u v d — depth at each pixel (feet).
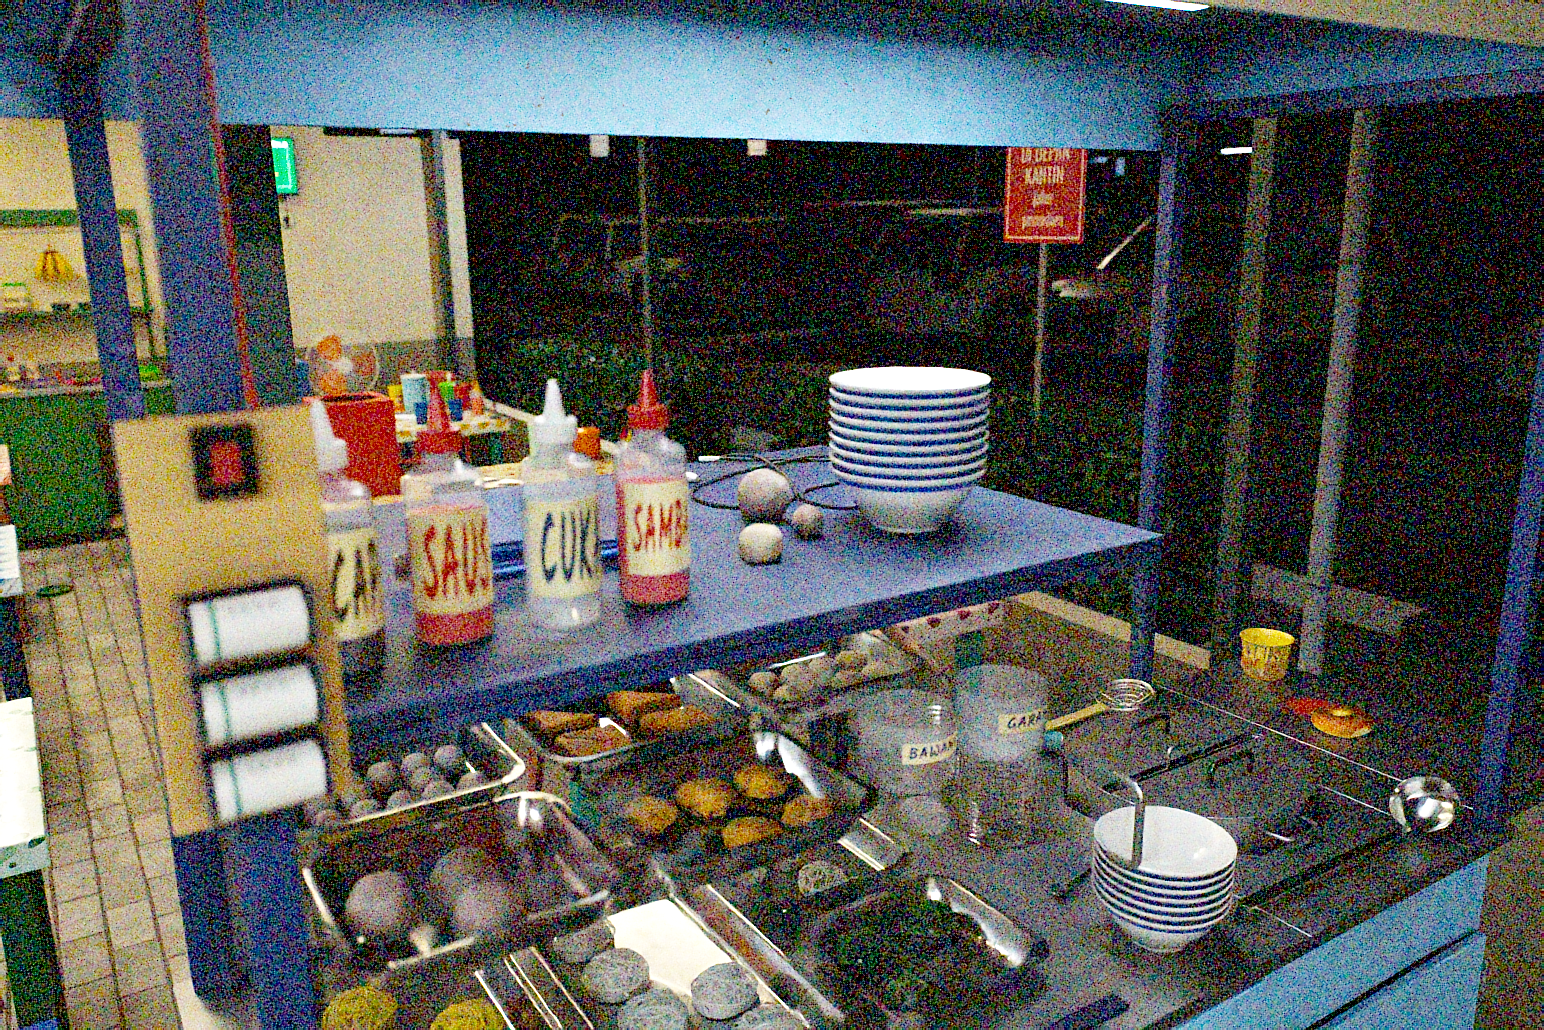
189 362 2.120
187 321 2.106
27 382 21.407
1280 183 8.611
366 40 4.165
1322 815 5.597
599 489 4.566
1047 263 12.473
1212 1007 4.405
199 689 2.144
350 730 2.498
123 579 19.244
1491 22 4.009
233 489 2.147
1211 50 6.362
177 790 2.223
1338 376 9.192
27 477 20.608
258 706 2.161
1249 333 8.882
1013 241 12.777
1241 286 8.883
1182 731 6.112
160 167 2.036
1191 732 6.099
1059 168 12.091
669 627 3.022
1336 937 4.905
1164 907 4.378
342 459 2.661
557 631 3.001
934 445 3.702
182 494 2.127
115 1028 8.511
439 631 2.867
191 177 2.065
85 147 3.672
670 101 4.830
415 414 18.795
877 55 5.326
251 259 5.024
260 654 2.256
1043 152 12.241
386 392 25.134
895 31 5.353
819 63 5.173
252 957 2.442
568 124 4.619
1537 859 8.006
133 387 3.873
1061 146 6.034
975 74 5.646
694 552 3.695
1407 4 3.738
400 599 3.268
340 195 23.867
